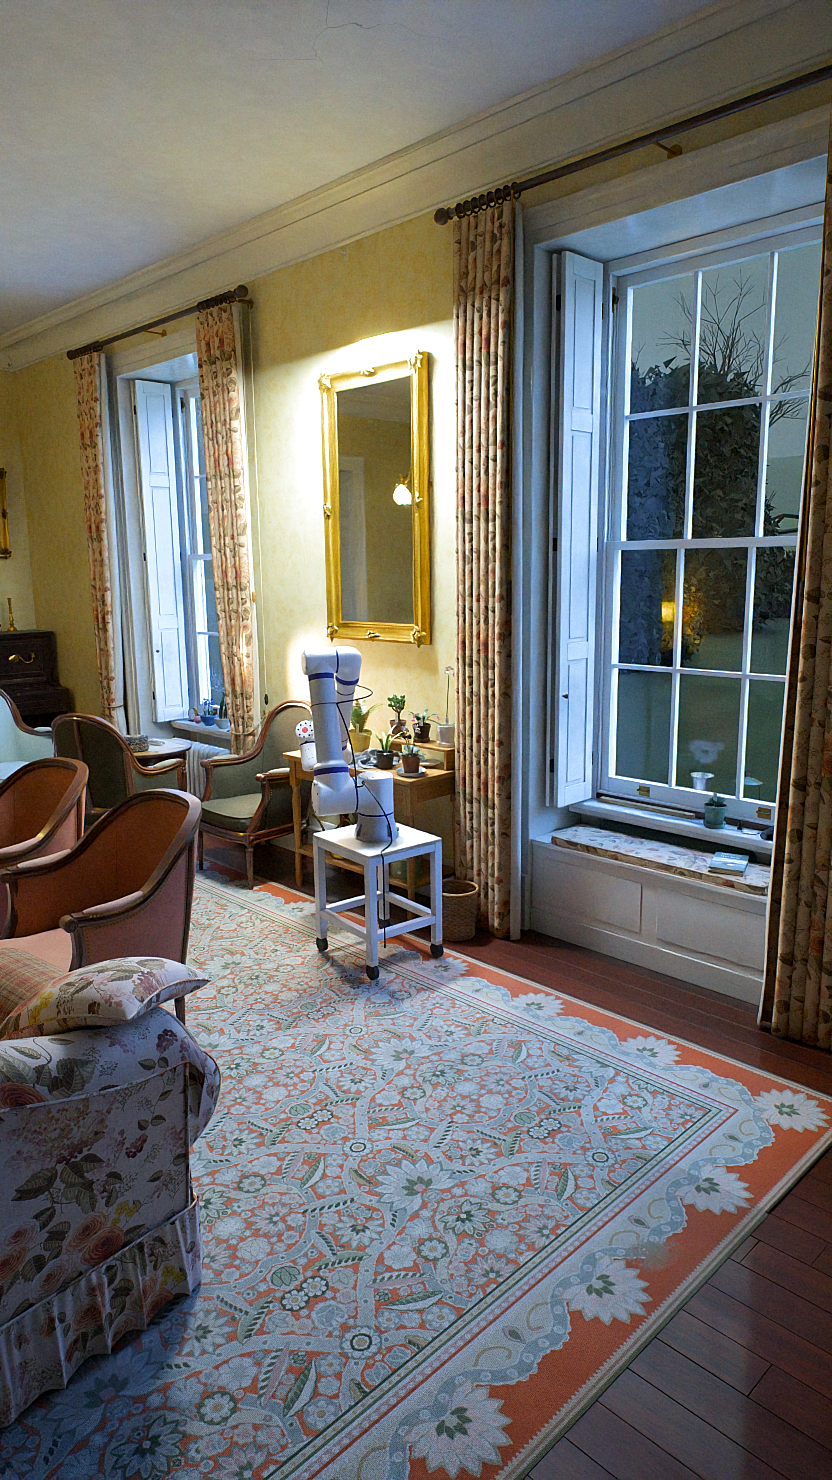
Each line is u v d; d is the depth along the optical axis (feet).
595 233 12.695
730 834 13.318
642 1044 11.405
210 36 10.792
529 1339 7.106
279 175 14.672
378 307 15.573
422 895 16.670
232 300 17.685
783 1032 11.486
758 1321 7.264
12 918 11.618
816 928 11.059
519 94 12.231
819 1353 6.964
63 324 22.690
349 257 15.894
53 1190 6.516
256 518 18.804
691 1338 7.115
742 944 12.440
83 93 12.047
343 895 16.728
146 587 22.855
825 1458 6.154
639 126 11.821
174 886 10.781
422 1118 9.952
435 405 14.977
